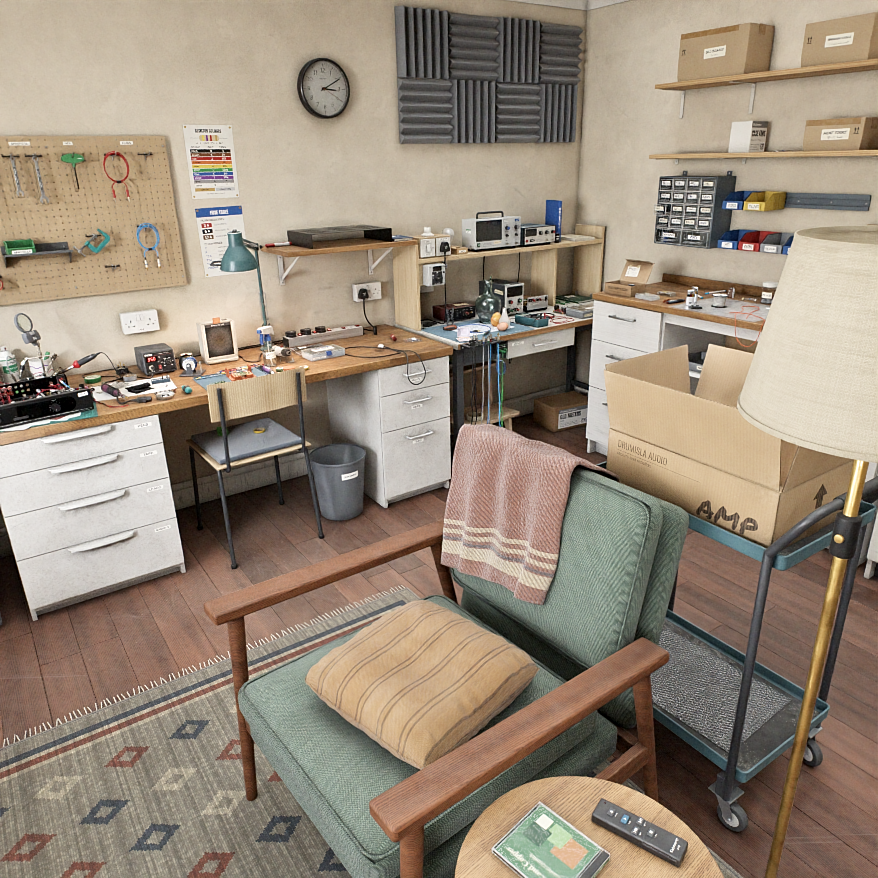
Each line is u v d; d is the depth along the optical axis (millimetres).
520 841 1141
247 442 2969
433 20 3423
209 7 2883
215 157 3064
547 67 3855
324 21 3157
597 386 3769
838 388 837
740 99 3333
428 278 3505
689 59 3282
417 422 3329
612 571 1540
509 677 1482
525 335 3567
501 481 1762
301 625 2552
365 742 1449
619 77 3865
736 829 1729
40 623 2596
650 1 3606
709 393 1929
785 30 3096
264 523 3278
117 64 2761
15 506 2443
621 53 3820
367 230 3507
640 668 1444
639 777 1901
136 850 1723
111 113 2798
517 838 1146
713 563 2880
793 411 884
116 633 2531
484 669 1477
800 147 3156
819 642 1097
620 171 4002
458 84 3605
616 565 1534
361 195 3503
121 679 2305
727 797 1697
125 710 2166
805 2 3004
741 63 3090
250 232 3247
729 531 1566
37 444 2425
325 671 1506
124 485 2635
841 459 1548
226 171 3107
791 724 1837
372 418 3287
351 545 3074
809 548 1491
